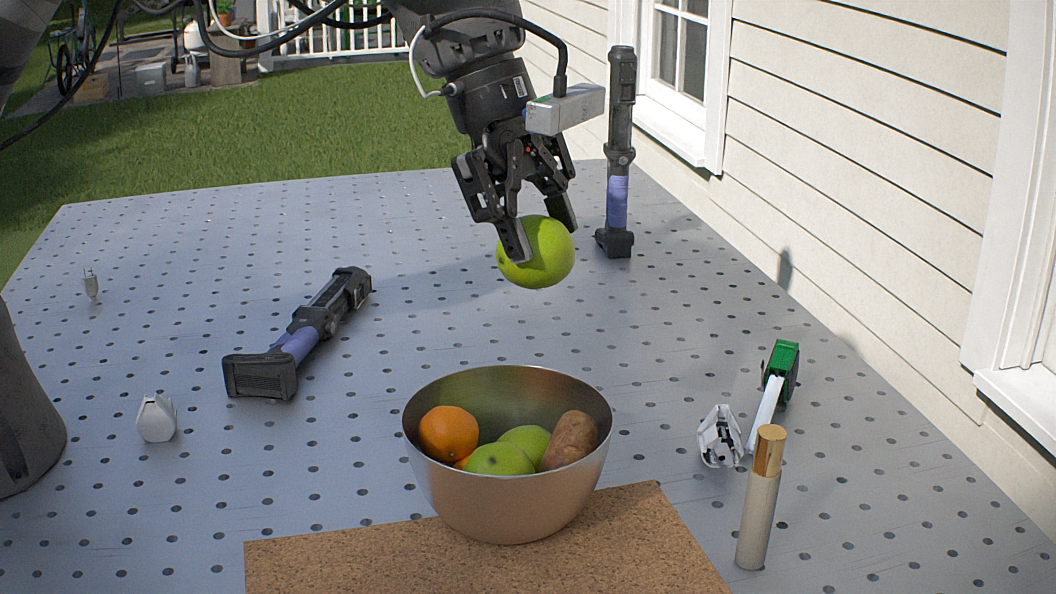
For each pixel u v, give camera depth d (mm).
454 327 1269
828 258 1864
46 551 780
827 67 1773
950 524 850
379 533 846
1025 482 1266
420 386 1115
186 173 4840
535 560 816
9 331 883
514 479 761
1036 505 1233
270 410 1054
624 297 1364
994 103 1266
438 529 855
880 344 1693
